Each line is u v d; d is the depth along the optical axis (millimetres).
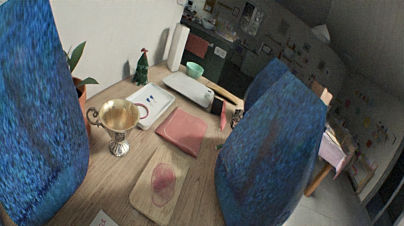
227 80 3757
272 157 212
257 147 243
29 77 74
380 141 2045
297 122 185
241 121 294
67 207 167
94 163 259
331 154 1357
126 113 319
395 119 1589
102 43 356
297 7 3429
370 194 1951
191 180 351
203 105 598
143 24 514
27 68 69
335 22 2360
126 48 480
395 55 951
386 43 1065
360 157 2473
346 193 2259
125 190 259
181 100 593
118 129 312
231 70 4724
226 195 285
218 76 1864
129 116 319
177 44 698
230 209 266
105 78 430
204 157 425
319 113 157
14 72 52
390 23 704
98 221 186
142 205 244
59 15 181
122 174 279
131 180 281
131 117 317
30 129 85
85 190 210
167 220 246
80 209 182
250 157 252
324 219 1466
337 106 4425
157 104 504
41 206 102
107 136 324
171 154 367
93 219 186
